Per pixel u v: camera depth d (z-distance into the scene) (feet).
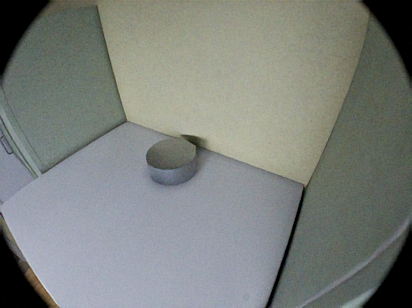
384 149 0.326
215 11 1.058
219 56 1.210
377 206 0.283
